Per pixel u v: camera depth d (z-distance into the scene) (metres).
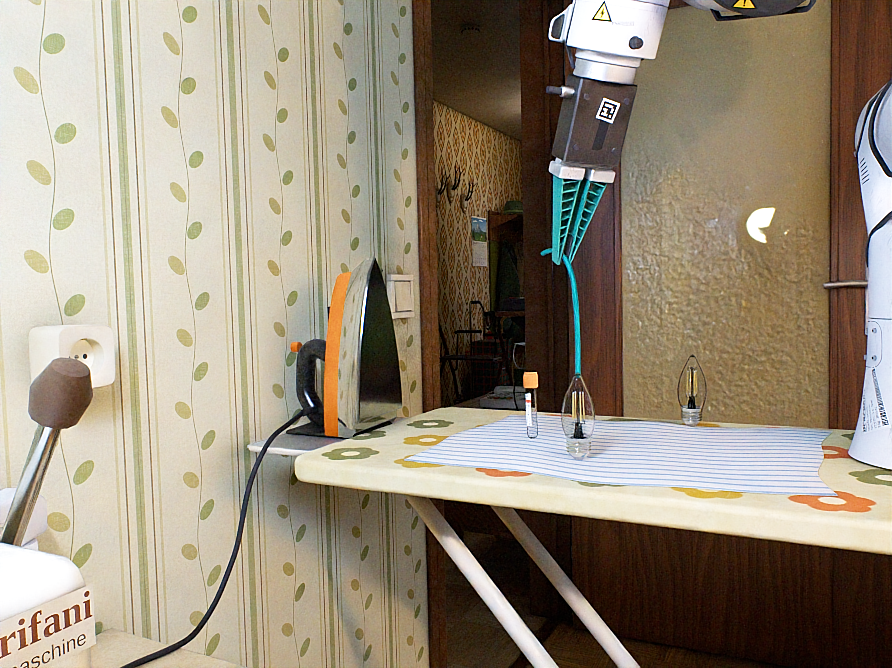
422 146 1.394
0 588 0.317
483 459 0.756
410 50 1.371
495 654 2.090
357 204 1.214
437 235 5.489
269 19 1.016
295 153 1.068
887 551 0.531
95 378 0.722
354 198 1.206
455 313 5.771
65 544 0.742
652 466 0.710
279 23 1.035
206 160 0.912
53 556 0.352
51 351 0.690
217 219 0.929
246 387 0.978
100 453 0.778
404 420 1.003
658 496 0.610
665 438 0.839
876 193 0.722
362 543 1.232
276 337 1.032
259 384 1.001
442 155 5.558
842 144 1.838
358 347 0.904
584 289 2.146
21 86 0.698
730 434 0.851
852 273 1.846
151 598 0.838
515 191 6.922
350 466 0.751
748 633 2.009
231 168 0.951
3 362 0.684
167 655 0.719
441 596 1.474
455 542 0.820
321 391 1.127
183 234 0.879
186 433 0.884
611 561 2.163
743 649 2.017
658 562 2.103
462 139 5.873
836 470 0.680
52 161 0.727
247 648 0.982
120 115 0.798
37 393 0.381
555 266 2.228
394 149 1.320
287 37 1.051
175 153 0.867
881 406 0.690
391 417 0.987
